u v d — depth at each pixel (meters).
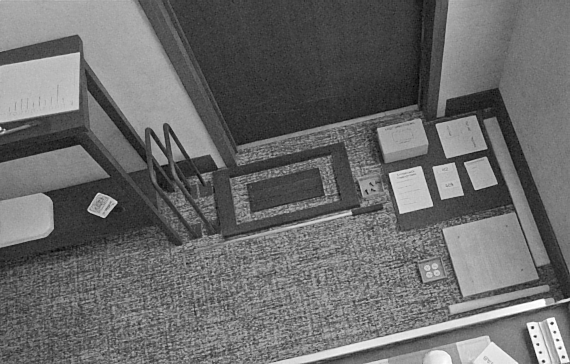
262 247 2.180
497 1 1.817
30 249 2.036
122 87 1.800
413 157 2.257
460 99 2.232
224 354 2.046
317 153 2.280
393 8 1.849
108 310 2.134
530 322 1.082
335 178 2.262
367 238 2.164
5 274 2.214
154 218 1.977
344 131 2.333
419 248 2.136
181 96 1.894
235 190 2.273
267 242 2.186
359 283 2.105
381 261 2.128
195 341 2.070
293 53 1.933
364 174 2.259
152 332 2.093
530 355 1.061
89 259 2.212
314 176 2.257
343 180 2.231
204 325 2.089
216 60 1.885
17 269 2.218
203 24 1.741
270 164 2.277
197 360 2.045
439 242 2.139
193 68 1.843
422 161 2.248
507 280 2.045
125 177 1.733
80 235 2.042
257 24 1.787
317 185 2.242
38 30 1.545
